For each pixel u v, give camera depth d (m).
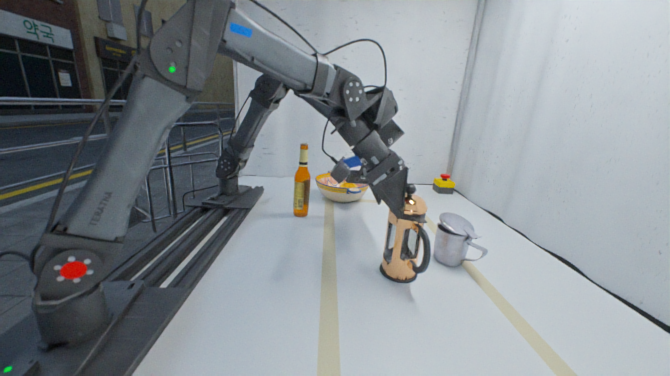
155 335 0.343
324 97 0.423
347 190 0.877
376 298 0.485
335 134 1.187
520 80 0.844
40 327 0.296
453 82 1.149
